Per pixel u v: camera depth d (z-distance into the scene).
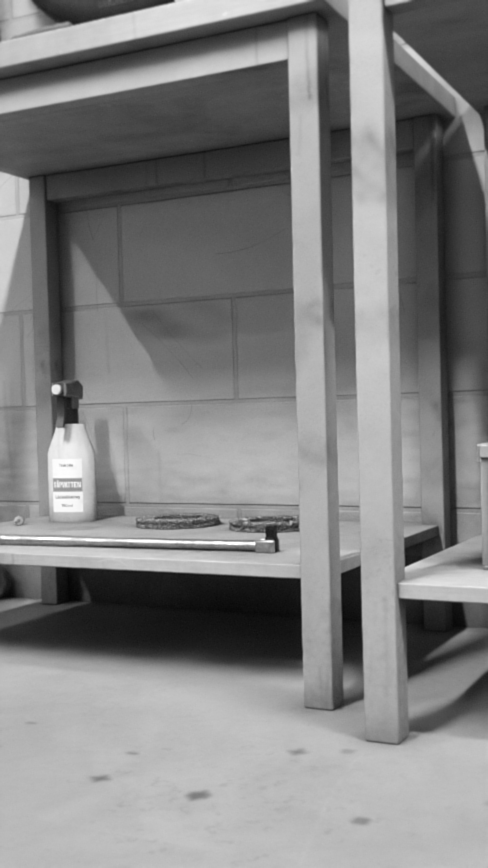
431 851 0.901
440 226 1.784
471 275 1.801
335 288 1.911
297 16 1.320
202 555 1.468
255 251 1.981
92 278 2.146
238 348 2.003
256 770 1.114
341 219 1.902
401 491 1.207
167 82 1.411
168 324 2.070
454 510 1.826
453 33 1.400
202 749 1.189
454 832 0.940
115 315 2.124
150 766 1.136
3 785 1.091
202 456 2.045
